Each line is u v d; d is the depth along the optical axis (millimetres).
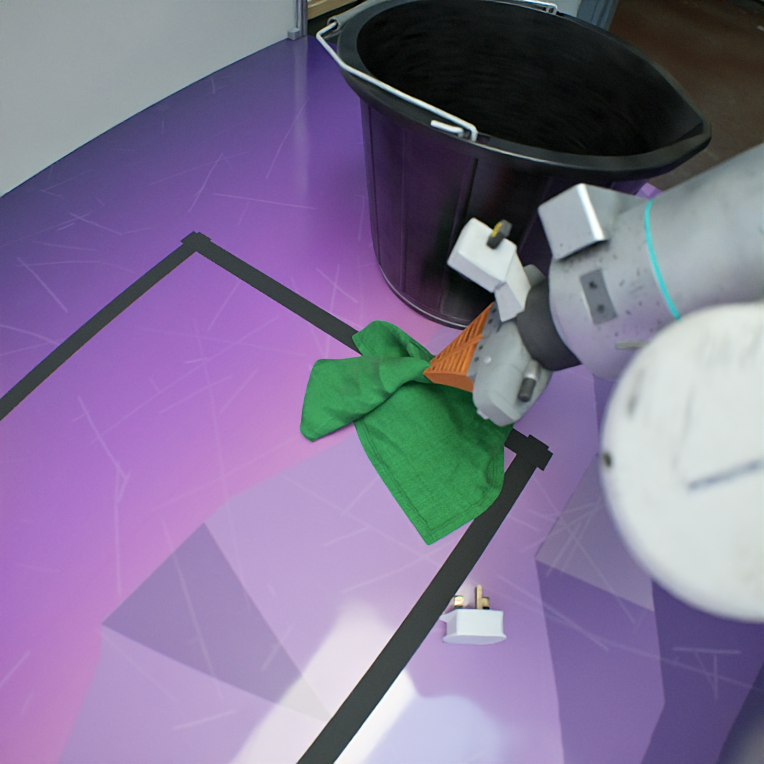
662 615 461
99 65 693
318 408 522
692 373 154
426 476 516
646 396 167
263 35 924
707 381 150
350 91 873
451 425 529
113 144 756
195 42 811
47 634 405
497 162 367
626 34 3307
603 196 312
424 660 429
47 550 443
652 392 165
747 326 141
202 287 616
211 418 530
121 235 652
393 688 415
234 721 390
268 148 767
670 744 400
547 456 539
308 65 917
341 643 432
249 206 695
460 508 502
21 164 680
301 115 821
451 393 551
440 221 467
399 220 506
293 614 441
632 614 460
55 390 529
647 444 168
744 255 235
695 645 446
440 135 369
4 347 550
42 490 472
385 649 432
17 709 371
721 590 149
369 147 484
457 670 427
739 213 233
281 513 486
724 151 2568
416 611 451
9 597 416
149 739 374
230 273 630
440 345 600
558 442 549
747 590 143
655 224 274
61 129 704
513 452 539
